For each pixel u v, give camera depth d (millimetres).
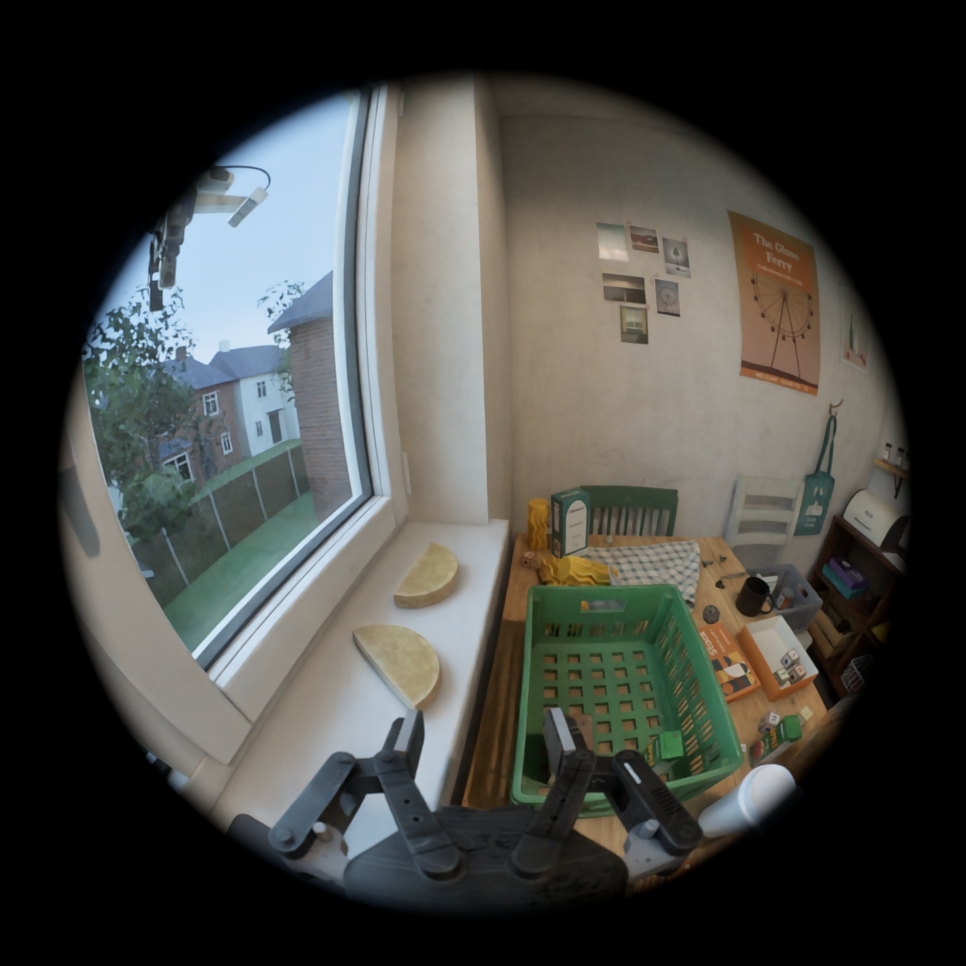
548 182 721
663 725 408
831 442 818
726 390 914
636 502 1088
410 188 402
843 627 791
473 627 407
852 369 667
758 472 999
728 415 949
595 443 1099
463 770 488
